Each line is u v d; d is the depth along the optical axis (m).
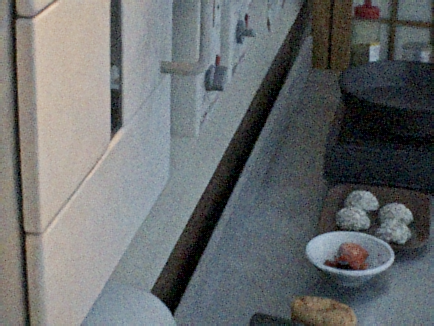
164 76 0.796
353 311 1.528
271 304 1.542
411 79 2.061
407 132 1.851
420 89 2.051
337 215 1.762
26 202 0.561
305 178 1.932
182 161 1.484
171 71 0.775
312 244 1.629
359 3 2.499
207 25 0.758
